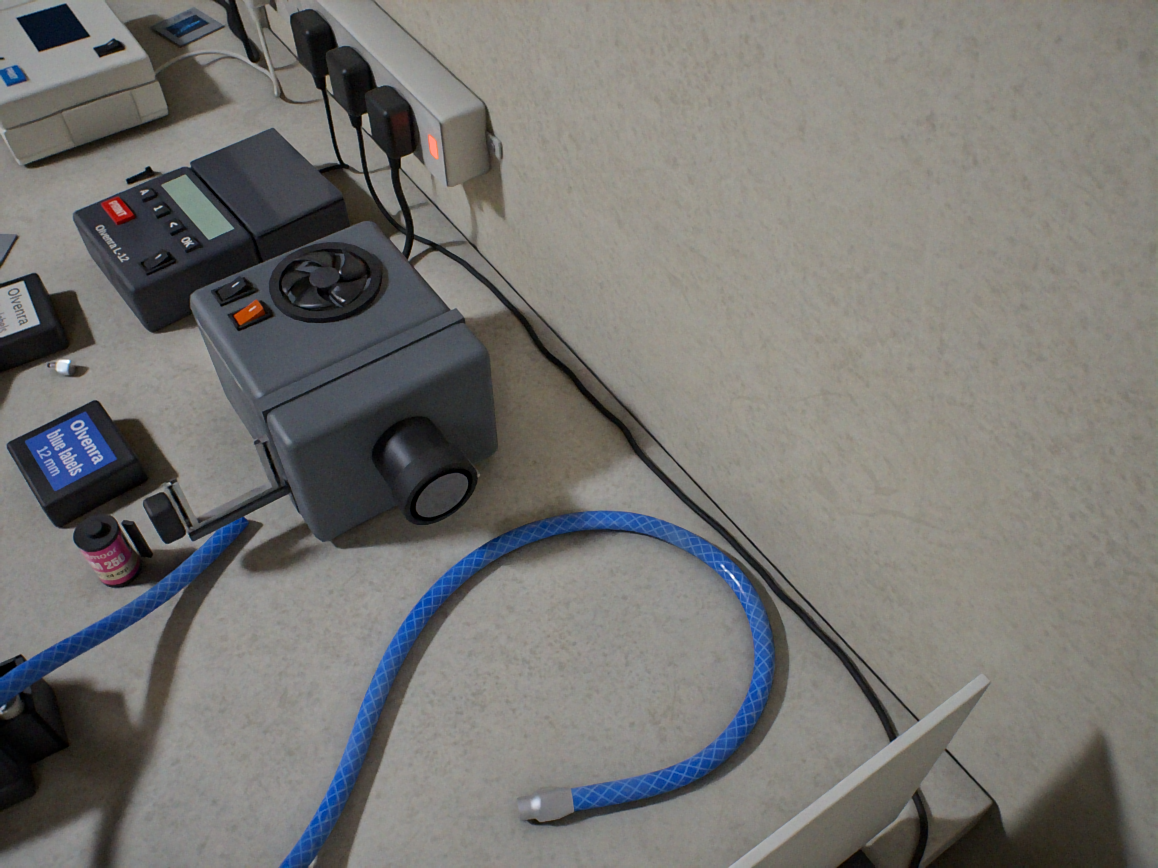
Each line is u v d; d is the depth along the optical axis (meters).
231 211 0.830
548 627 0.616
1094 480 0.397
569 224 0.671
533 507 0.669
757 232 0.505
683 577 0.638
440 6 0.685
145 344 0.756
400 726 0.577
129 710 0.582
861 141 0.419
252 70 0.974
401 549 0.649
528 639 0.611
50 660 0.543
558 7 0.564
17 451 0.664
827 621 0.623
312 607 0.623
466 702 0.586
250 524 0.660
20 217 0.842
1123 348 0.359
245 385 0.599
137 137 0.909
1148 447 0.369
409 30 0.745
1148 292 0.341
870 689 0.593
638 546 0.651
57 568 0.639
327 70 0.787
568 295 0.722
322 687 0.592
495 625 0.617
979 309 0.407
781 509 0.608
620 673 0.598
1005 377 0.412
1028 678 0.486
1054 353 0.385
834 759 0.567
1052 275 0.370
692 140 0.516
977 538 0.471
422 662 0.602
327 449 0.584
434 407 0.615
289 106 0.939
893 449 0.493
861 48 0.397
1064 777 0.497
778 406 0.560
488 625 0.617
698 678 0.596
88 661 0.601
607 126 0.577
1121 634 0.422
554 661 0.602
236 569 0.639
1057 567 0.436
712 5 0.458
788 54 0.432
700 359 0.608
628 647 0.608
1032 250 0.372
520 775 0.561
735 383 0.587
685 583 0.635
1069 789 0.498
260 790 0.555
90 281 0.796
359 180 0.874
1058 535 0.427
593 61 0.559
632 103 0.546
